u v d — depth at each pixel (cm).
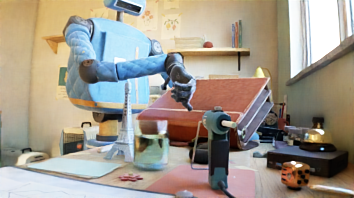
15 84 251.6
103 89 116.2
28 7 260.8
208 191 35.5
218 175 36.8
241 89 88.8
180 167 50.3
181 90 83.2
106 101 116.6
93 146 125.5
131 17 247.2
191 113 83.8
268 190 37.0
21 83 260.2
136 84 130.7
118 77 90.2
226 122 33.4
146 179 41.9
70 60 122.5
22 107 262.7
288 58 162.1
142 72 90.9
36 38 274.2
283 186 38.9
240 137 77.8
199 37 212.7
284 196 34.0
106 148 65.1
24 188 28.9
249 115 80.3
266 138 102.6
